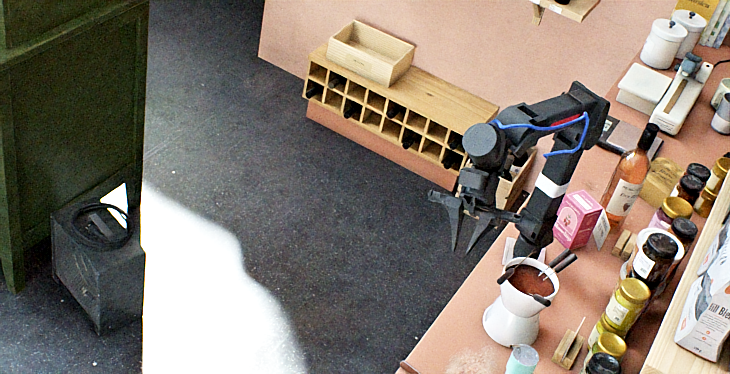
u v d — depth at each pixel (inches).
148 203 131.70
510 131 63.07
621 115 103.58
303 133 152.09
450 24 143.50
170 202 132.78
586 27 132.20
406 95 143.21
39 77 99.95
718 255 55.78
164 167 138.50
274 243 130.44
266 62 166.59
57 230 111.25
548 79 139.48
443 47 146.25
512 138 63.13
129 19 108.76
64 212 110.34
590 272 81.49
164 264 123.12
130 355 110.52
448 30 144.23
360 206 140.48
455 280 131.90
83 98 108.64
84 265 107.41
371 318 122.95
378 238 135.62
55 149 108.44
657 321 78.26
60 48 100.19
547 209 75.31
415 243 136.38
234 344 114.95
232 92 157.18
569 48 135.18
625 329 70.71
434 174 147.78
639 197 91.89
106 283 106.33
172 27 169.49
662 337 55.68
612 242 85.43
